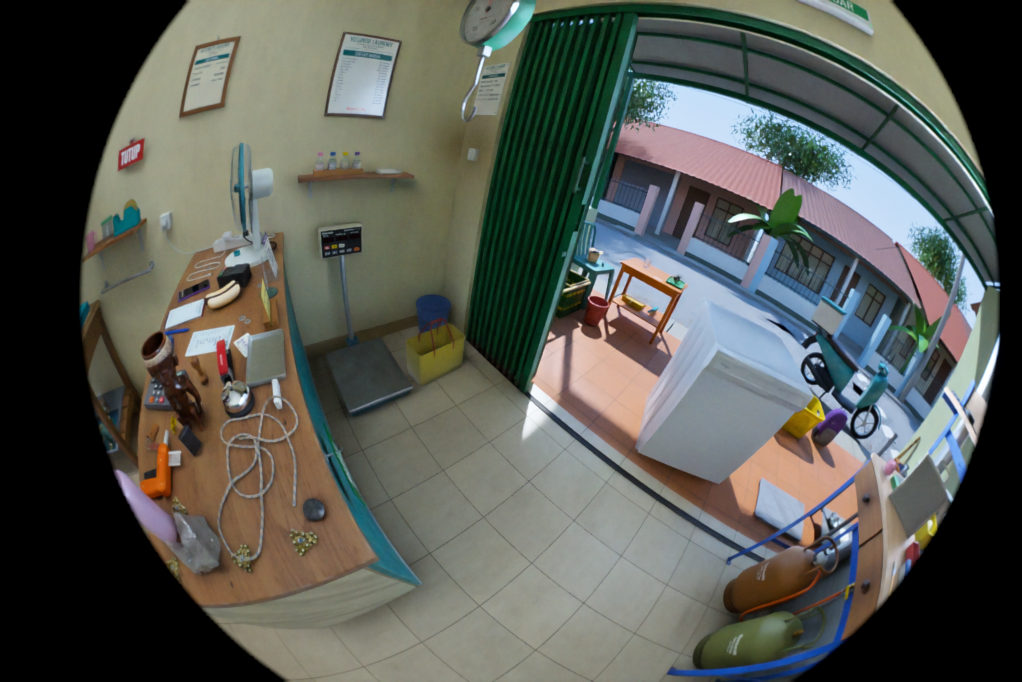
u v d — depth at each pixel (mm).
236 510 158
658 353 2502
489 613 576
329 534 229
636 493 1209
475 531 899
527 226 1454
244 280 581
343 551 217
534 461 1299
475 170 1530
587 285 2716
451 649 387
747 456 1087
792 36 377
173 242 469
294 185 945
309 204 1055
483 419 1461
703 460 1218
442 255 1900
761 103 1627
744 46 1111
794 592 299
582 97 1021
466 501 1017
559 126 1155
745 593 496
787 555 487
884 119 598
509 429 1445
